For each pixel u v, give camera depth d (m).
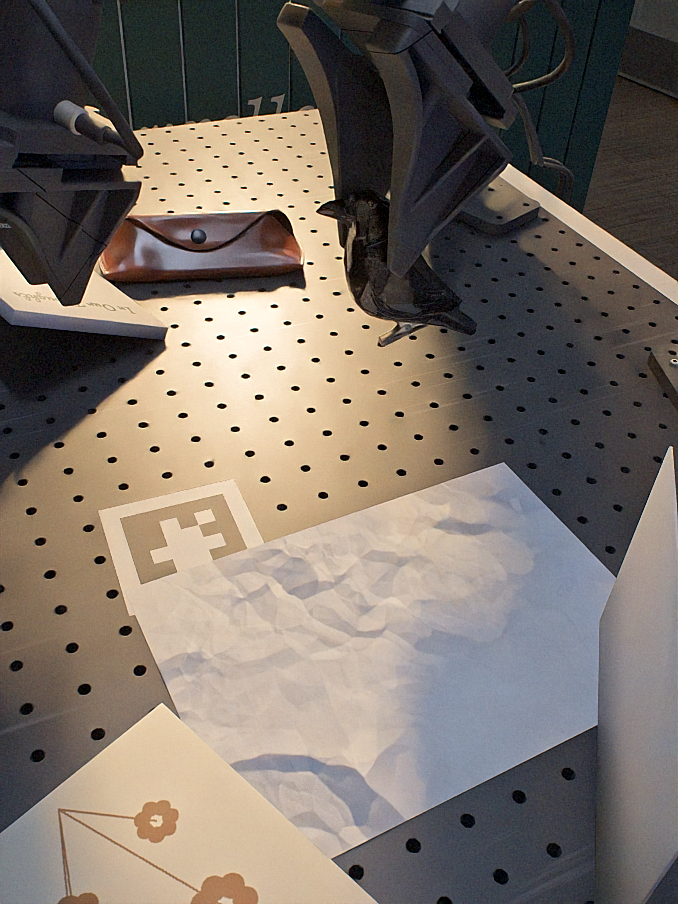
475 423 0.566
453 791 0.374
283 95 1.688
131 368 0.592
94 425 0.545
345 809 0.366
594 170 3.182
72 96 0.377
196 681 0.409
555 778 0.382
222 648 0.424
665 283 0.724
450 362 0.617
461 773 0.381
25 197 0.383
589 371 0.617
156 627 0.431
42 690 0.402
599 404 0.589
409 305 0.470
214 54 1.580
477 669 0.422
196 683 0.408
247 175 0.834
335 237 0.749
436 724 0.398
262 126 0.928
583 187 2.212
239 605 0.444
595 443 0.558
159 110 1.595
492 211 0.779
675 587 0.315
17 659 0.414
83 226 0.426
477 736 0.395
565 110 2.034
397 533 0.488
